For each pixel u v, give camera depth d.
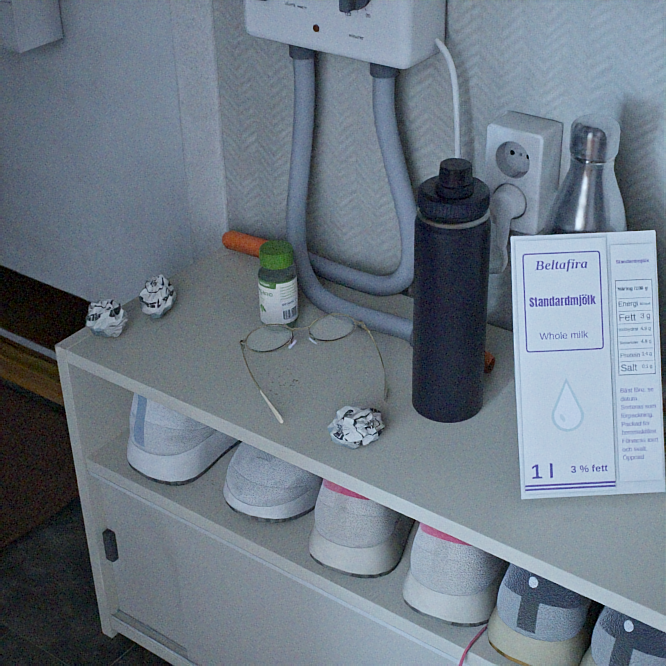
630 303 1.108
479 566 1.156
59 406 2.046
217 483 1.390
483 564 1.158
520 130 1.216
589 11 1.162
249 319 1.403
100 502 1.485
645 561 1.040
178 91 1.544
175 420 1.352
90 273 1.970
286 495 1.298
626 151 1.203
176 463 1.369
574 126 1.094
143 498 1.398
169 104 1.682
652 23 1.129
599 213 1.110
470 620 1.173
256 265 1.515
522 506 1.106
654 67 1.147
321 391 1.273
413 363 1.215
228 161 1.555
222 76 1.496
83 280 1.991
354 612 1.251
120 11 1.661
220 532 1.332
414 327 1.191
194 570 1.405
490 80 1.263
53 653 1.567
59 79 1.804
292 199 1.424
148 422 1.353
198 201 1.612
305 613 1.305
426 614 1.185
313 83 1.357
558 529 1.078
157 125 1.716
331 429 1.174
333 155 1.441
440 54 1.287
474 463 1.162
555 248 1.105
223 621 1.414
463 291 1.139
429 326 1.166
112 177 1.828
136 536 1.473
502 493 1.123
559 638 1.110
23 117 1.898
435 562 1.155
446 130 1.325
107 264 1.931
